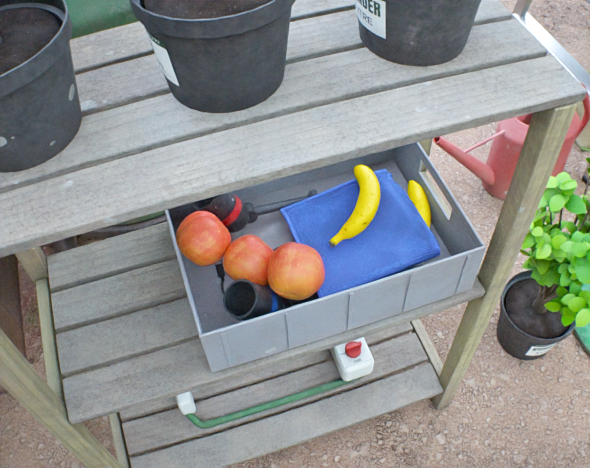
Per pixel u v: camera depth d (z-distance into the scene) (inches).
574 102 26.37
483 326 42.41
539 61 27.30
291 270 33.90
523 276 56.88
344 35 28.66
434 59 26.79
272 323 32.94
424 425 53.67
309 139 24.42
